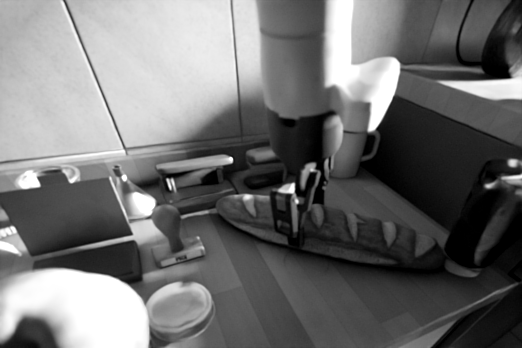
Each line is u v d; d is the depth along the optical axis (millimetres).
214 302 306
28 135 367
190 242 347
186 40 369
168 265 337
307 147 242
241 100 450
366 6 433
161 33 354
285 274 342
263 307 305
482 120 379
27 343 143
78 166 403
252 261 354
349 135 465
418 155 488
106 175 427
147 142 433
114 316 152
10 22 297
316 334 285
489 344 939
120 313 156
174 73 388
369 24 454
